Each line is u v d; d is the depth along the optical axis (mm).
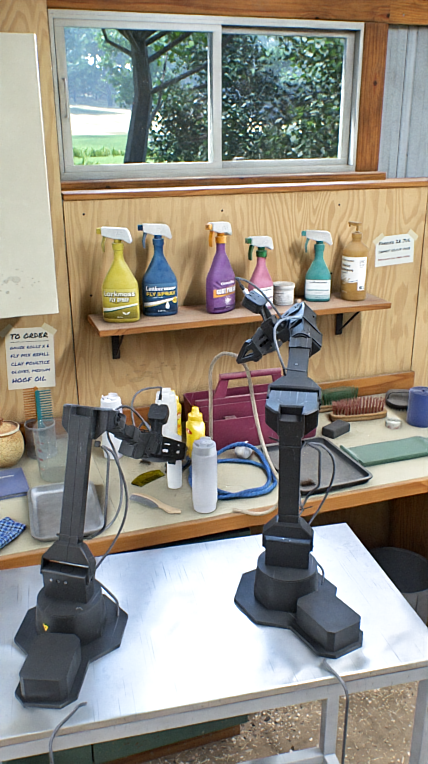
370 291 2425
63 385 2175
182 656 1304
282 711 2270
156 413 1752
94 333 2152
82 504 1317
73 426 1321
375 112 2362
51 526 1727
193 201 2117
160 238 2033
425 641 1338
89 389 2207
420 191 2360
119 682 1244
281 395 1316
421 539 2603
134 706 1193
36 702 1190
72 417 1322
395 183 2314
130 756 2062
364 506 2739
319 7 2187
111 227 1960
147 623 1390
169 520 1756
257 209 2192
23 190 1650
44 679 1179
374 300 2268
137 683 1242
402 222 2377
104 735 1180
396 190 2329
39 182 1656
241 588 1478
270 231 2231
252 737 2174
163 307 2085
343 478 1950
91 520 1753
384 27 2276
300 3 2164
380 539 2824
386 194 2322
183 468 2003
